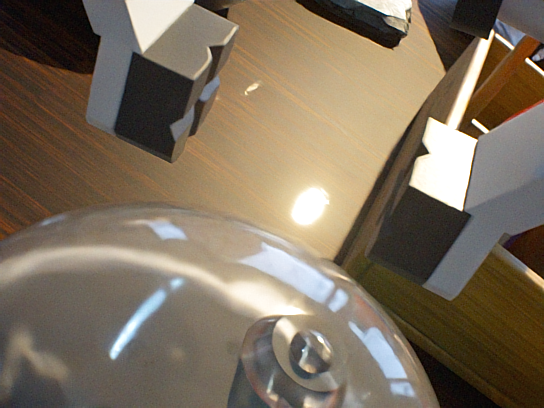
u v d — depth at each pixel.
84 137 0.353
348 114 0.472
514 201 0.098
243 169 0.393
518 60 0.384
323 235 0.391
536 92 0.492
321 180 0.418
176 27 0.112
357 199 0.423
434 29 0.616
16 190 0.315
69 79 0.372
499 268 0.332
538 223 0.099
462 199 0.105
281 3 0.519
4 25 0.373
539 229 0.400
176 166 0.371
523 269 0.331
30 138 0.336
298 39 0.499
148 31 0.105
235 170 0.390
